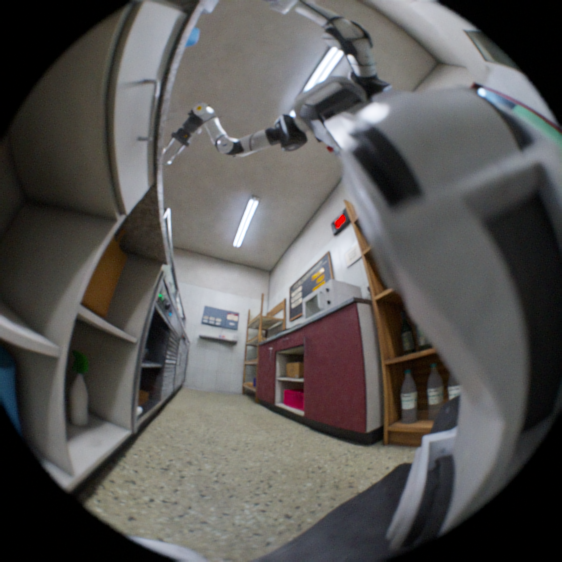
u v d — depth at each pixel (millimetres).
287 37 675
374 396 723
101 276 411
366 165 108
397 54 603
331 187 2379
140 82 113
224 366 2849
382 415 674
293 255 3253
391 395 672
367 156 108
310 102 406
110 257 457
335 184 2330
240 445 649
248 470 399
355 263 1686
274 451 609
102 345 427
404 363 819
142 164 283
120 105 114
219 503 166
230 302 3537
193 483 233
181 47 107
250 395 2681
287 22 492
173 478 221
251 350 3219
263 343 2294
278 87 1230
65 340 136
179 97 1169
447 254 52
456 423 116
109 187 217
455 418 123
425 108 61
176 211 2719
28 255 111
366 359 826
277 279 3742
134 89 114
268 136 631
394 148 81
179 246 3545
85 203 225
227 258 3924
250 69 1020
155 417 727
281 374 1745
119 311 530
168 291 858
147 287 640
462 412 62
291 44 756
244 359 3005
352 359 875
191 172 2121
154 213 479
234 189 2434
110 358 423
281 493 256
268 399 1672
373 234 95
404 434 473
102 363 393
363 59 248
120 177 224
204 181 2276
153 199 432
